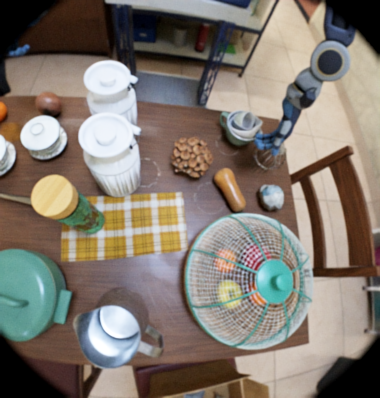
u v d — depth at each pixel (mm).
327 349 1248
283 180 679
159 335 419
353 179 583
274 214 634
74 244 504
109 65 453
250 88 1830
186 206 591
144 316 400
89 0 1154
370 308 1396
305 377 1166
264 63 1989
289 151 1687
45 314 363
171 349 474
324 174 1687
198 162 548
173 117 675
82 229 441
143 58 1717
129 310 336
